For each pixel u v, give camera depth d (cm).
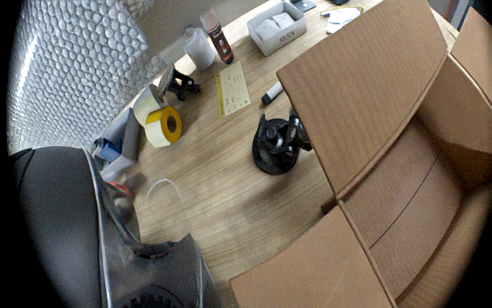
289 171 20.0
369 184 15.3
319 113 8.6
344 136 8.4
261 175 21.0
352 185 8.2
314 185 18.1
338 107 8.5
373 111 8.4
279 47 30.6
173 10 28.9
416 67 8.5
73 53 9.9
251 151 23.1
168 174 25.8
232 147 24.4
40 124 9.4
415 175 13.1
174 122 28.4
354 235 6.9
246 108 26.9
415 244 9.6
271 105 25.6
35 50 5.8
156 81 42.8
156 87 32.3
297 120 17.7
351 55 8.8
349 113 8.5
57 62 8.3
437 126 12.5
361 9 28.5
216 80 32.7
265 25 32.5
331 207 10.5
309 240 6.7
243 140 24.3
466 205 6.8
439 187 10.7
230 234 18.3
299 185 18.8
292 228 16.6
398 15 8.9
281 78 8.9
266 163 20.7
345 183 8.1
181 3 28.7
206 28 26.9
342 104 8.6
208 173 23.5
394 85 8.5
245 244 17.2
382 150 8.3
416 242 9.7
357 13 27.9
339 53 8.8
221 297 14.4
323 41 9.0
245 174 21.7
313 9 34.3
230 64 33.7
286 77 8.9
